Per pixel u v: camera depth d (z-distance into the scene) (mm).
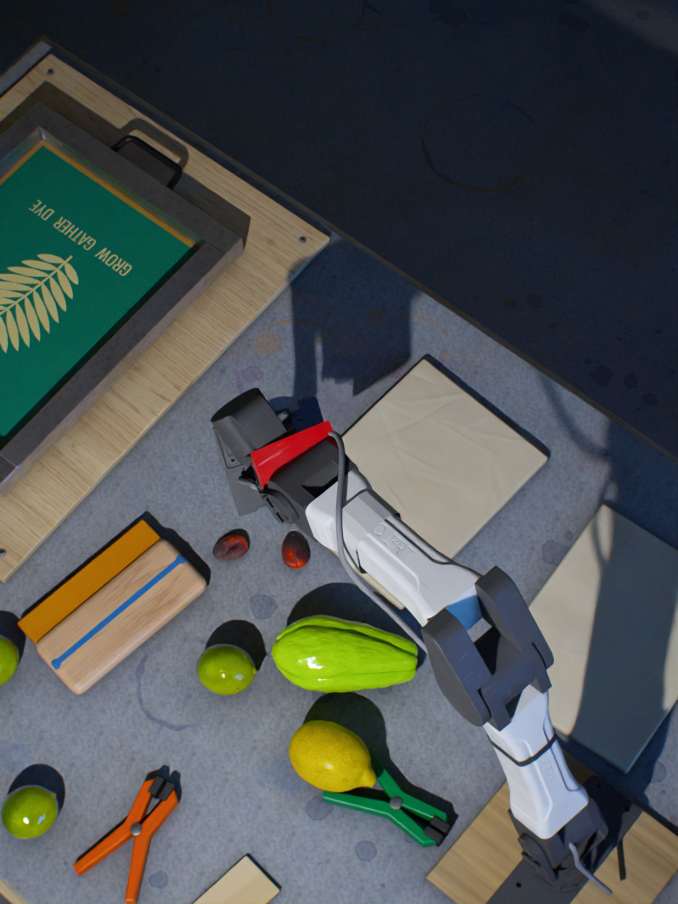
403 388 2085
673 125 3336
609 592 1961
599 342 3125
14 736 1919
